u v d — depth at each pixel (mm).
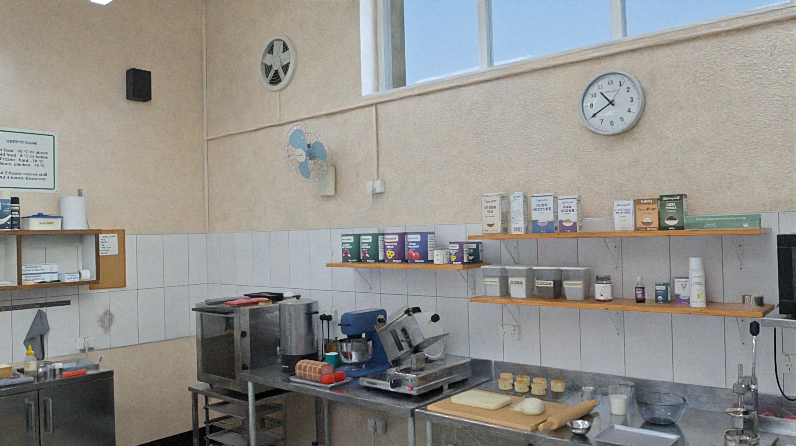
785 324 2041
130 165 4579
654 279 2742
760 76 2469
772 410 2363
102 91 4432
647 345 2761
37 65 4092
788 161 2406
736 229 2284
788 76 2404
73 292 4223
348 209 3998
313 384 3223
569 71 3012
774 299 2433
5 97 3935
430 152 3567
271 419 4104
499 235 2951
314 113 4175
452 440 2617
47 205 4118
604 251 2892
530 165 3151
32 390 3455
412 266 3297
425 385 2950
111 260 4432
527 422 2443
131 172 4583
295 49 4324
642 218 2634
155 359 4675
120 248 4487
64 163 4212
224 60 4902
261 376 3465
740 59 2517
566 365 3015
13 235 3792
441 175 3516
